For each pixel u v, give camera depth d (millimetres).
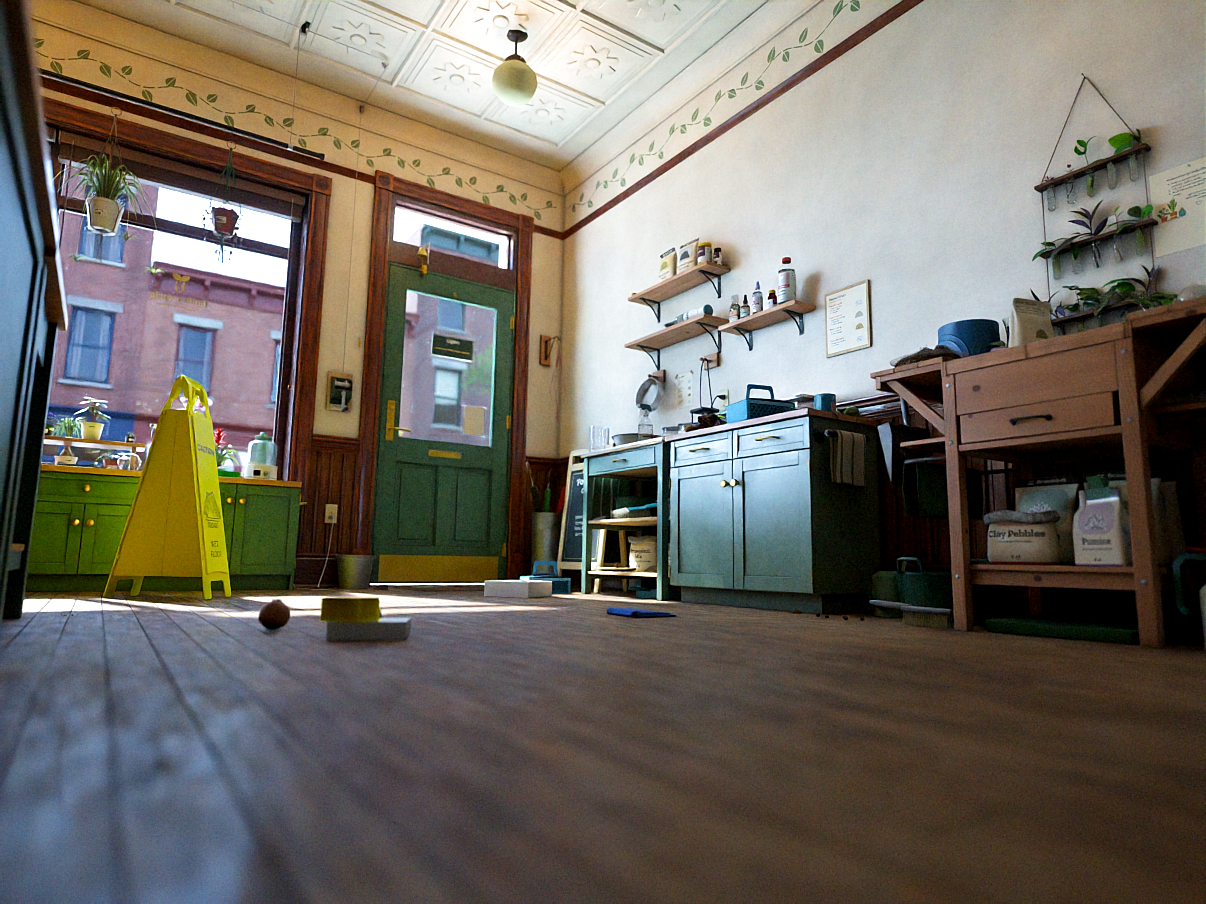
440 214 5164
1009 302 2772
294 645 1586
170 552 3099
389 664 1335
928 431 2728
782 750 775
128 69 4153
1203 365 2205
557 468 5392
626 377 4811
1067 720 954
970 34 3007
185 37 4214
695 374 4239
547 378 5472
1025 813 591
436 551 4852
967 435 2282
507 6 3914
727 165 4178
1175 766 740
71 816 546
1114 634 1951
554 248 5633
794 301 3467
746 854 498
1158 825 568
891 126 3284
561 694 1071
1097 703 1076
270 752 731
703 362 4191
